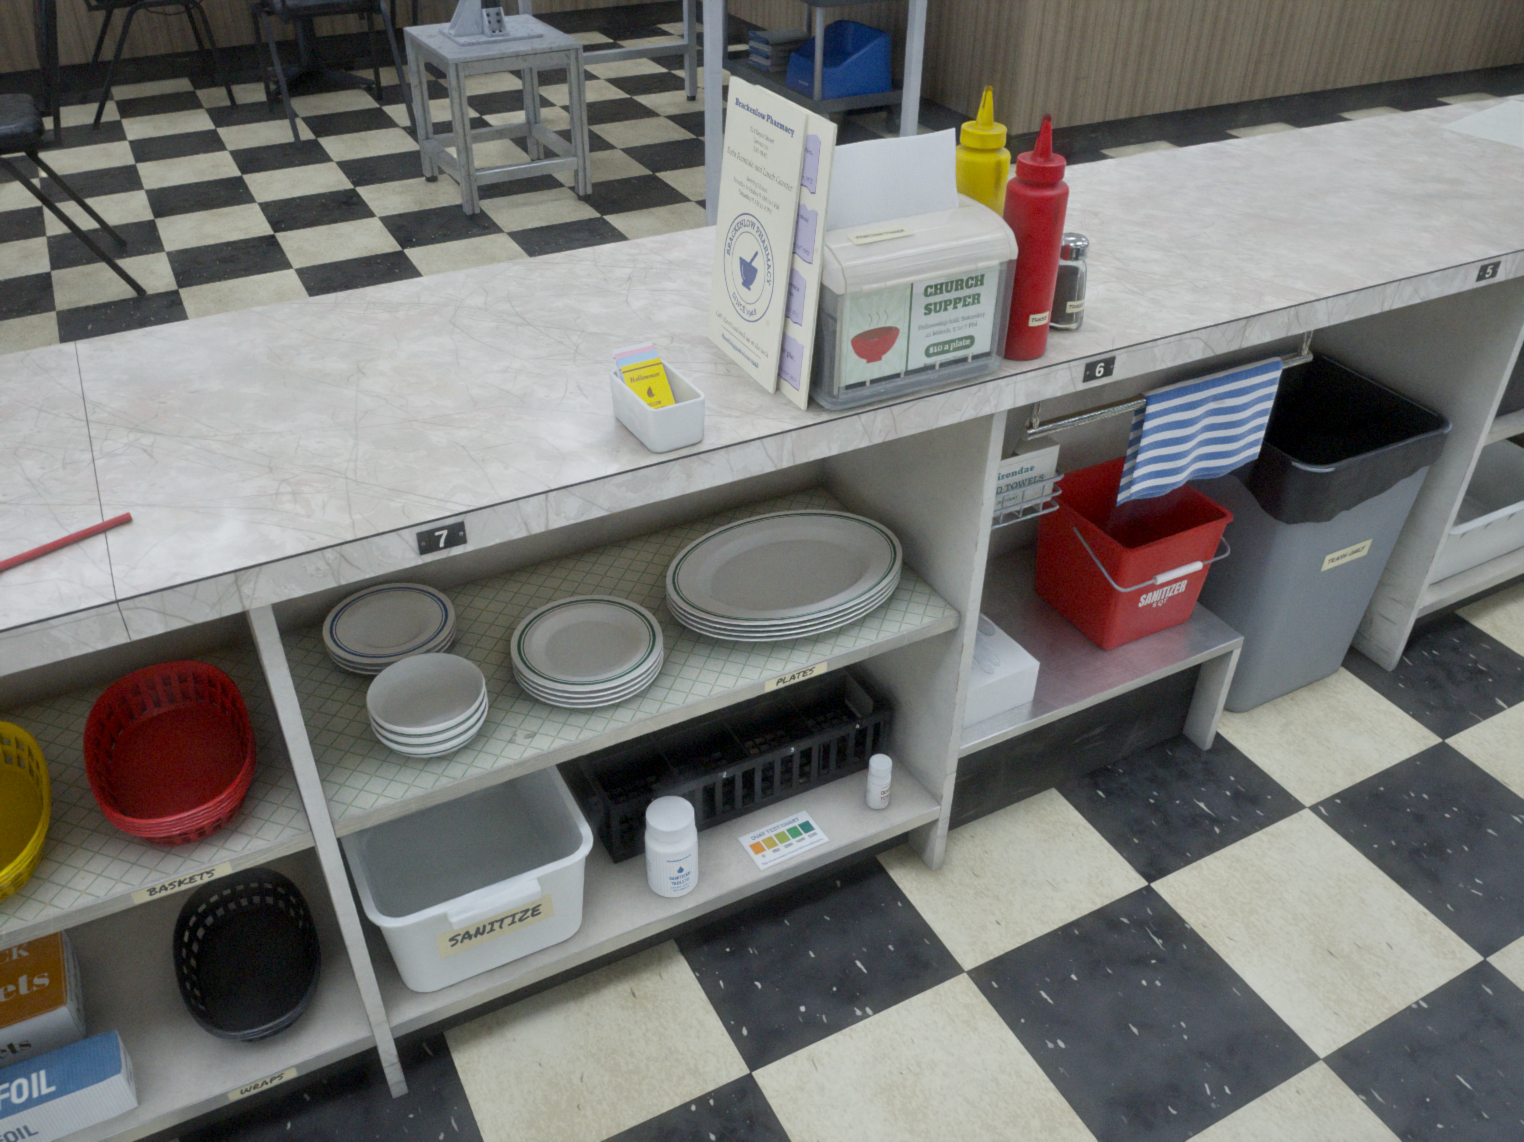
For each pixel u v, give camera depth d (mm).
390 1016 1351
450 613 1380
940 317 1166
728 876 1519
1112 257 1493
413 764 1234
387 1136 1370
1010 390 1245
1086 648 1745
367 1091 1414
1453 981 1550
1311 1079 1438
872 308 1124
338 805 1187
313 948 1373
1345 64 4728
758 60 4683
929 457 1417
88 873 1113
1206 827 1763
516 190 3944
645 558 1529
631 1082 1430
